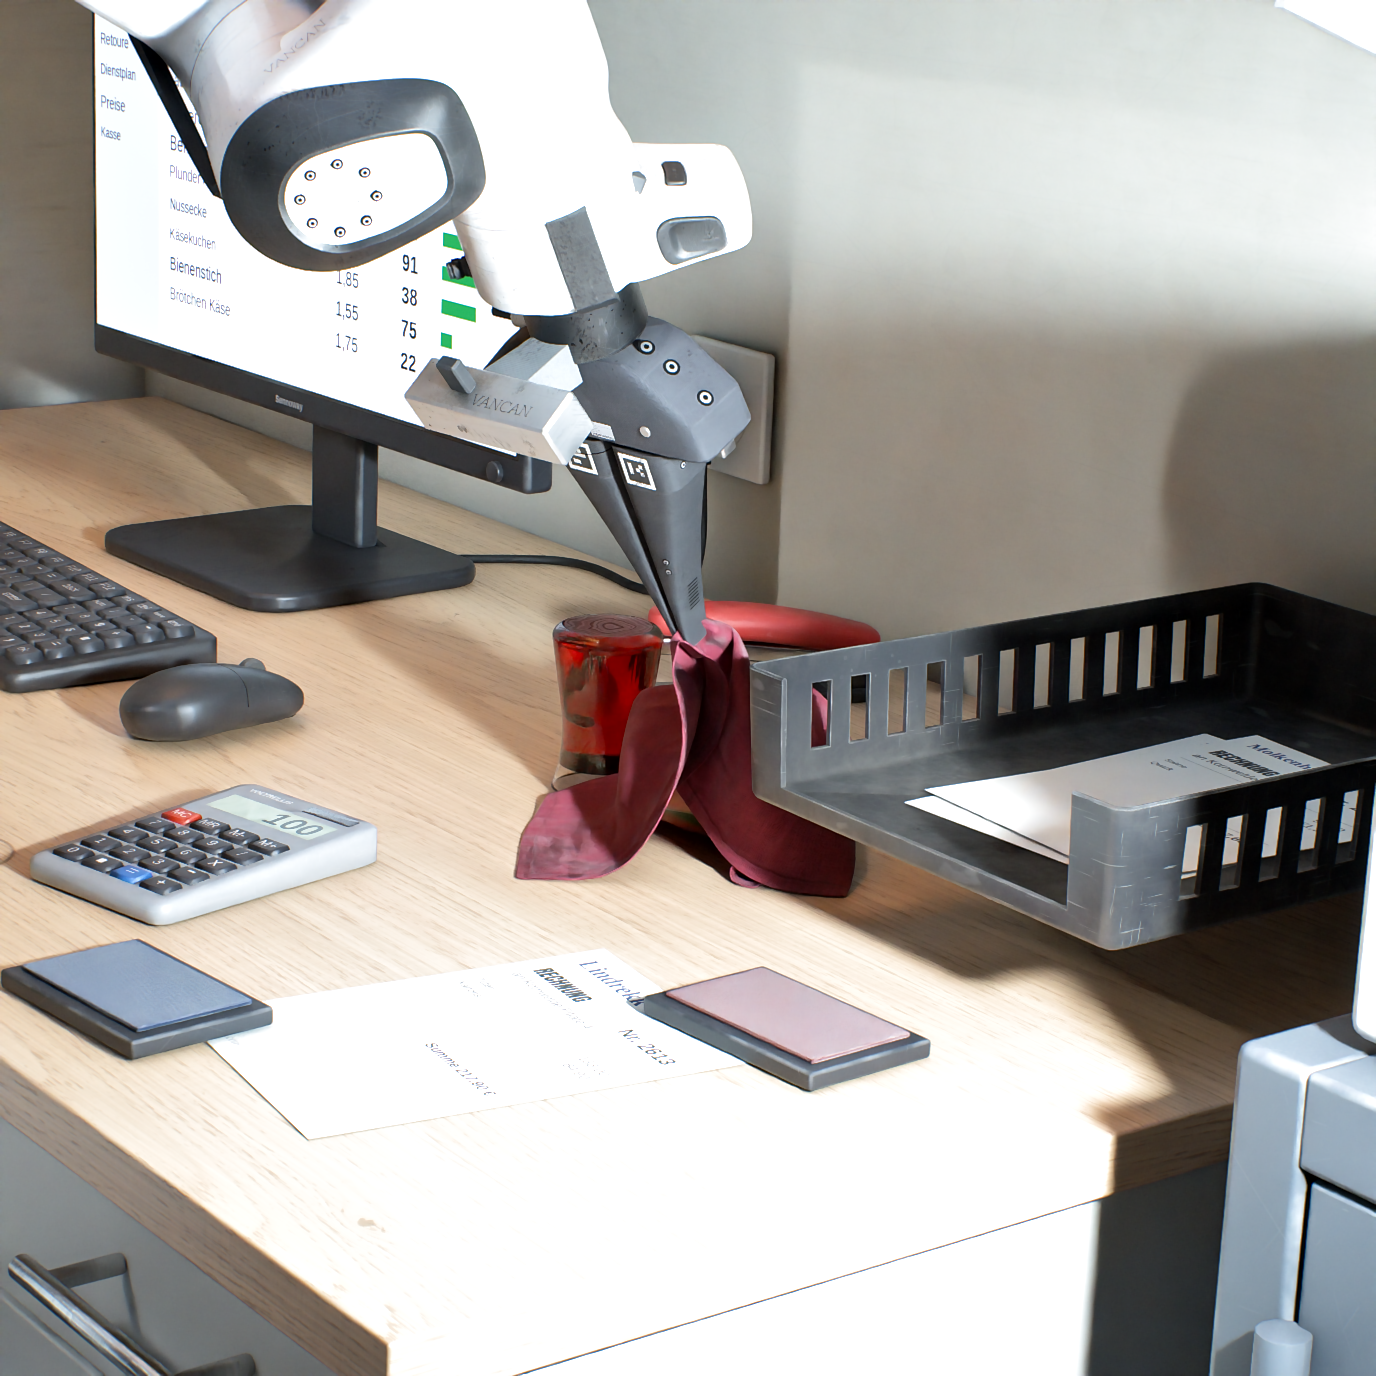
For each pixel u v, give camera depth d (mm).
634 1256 1256
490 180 1469
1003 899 1453
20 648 1957
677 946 1579
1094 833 1397
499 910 1617
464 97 1442
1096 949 1599
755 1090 1415
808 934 1602
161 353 2349
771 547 2162
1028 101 1916
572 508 2338
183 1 1508
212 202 2266
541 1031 1468
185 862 1619
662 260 1510
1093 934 1409
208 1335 1387
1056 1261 1398
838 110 2051
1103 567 1917
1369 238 1726
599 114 1477
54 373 2768
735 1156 1349
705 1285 1266
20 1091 1404
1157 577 1883
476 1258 1249
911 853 1499
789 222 2104
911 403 2032
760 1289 1284
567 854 1698
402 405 2121
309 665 2021
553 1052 1445
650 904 1634
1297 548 1795
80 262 2758
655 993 1491
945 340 2000
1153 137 1840
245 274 2246
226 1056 1425
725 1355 1296
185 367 2326
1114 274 1878
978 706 1671
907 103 2000
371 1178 1314
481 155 1455
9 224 2712
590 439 1599
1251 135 1782
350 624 2116
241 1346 1365
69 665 1950
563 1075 1421
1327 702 1743
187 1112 1369
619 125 1503
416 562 2225
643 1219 1288
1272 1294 1277
